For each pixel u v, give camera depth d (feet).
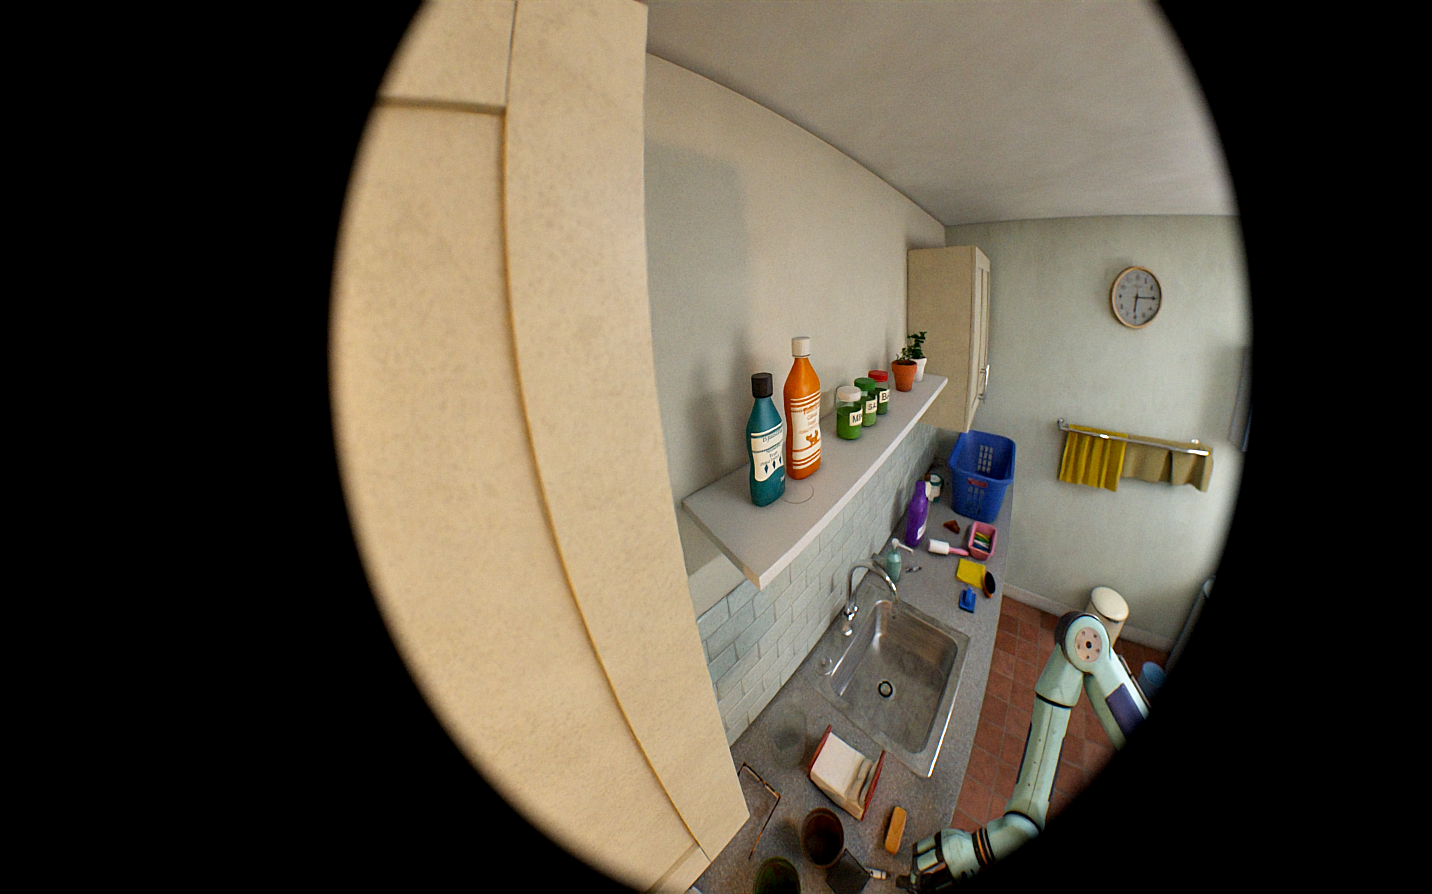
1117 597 3.791
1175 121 1.247
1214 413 2.805
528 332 0.349
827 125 2.292
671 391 1.637
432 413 0.265
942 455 6.982
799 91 1.829
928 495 4.910
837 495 1.707
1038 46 1.151
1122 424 4.070
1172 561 3.268
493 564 0.320
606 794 0.415
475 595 0.294
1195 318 2.994
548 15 0.300
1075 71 1.230
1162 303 3.336
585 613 0.410
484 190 0.299
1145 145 1.678
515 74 0.287
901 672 3.081
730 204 1.854
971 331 3.836
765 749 2.084
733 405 1.997
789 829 1.490
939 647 3.040
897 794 1.640
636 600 0.487
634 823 0.457
